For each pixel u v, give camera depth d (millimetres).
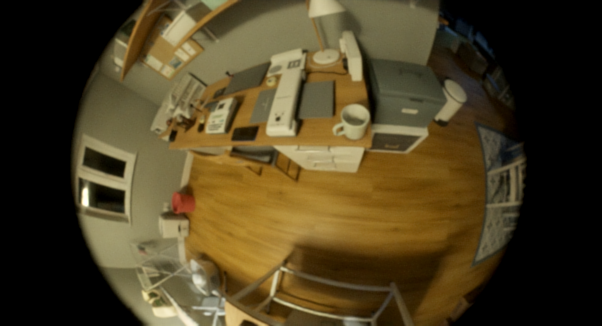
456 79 820
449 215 686
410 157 966
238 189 1449
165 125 1111
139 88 745
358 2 267
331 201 1113
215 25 414
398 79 449
